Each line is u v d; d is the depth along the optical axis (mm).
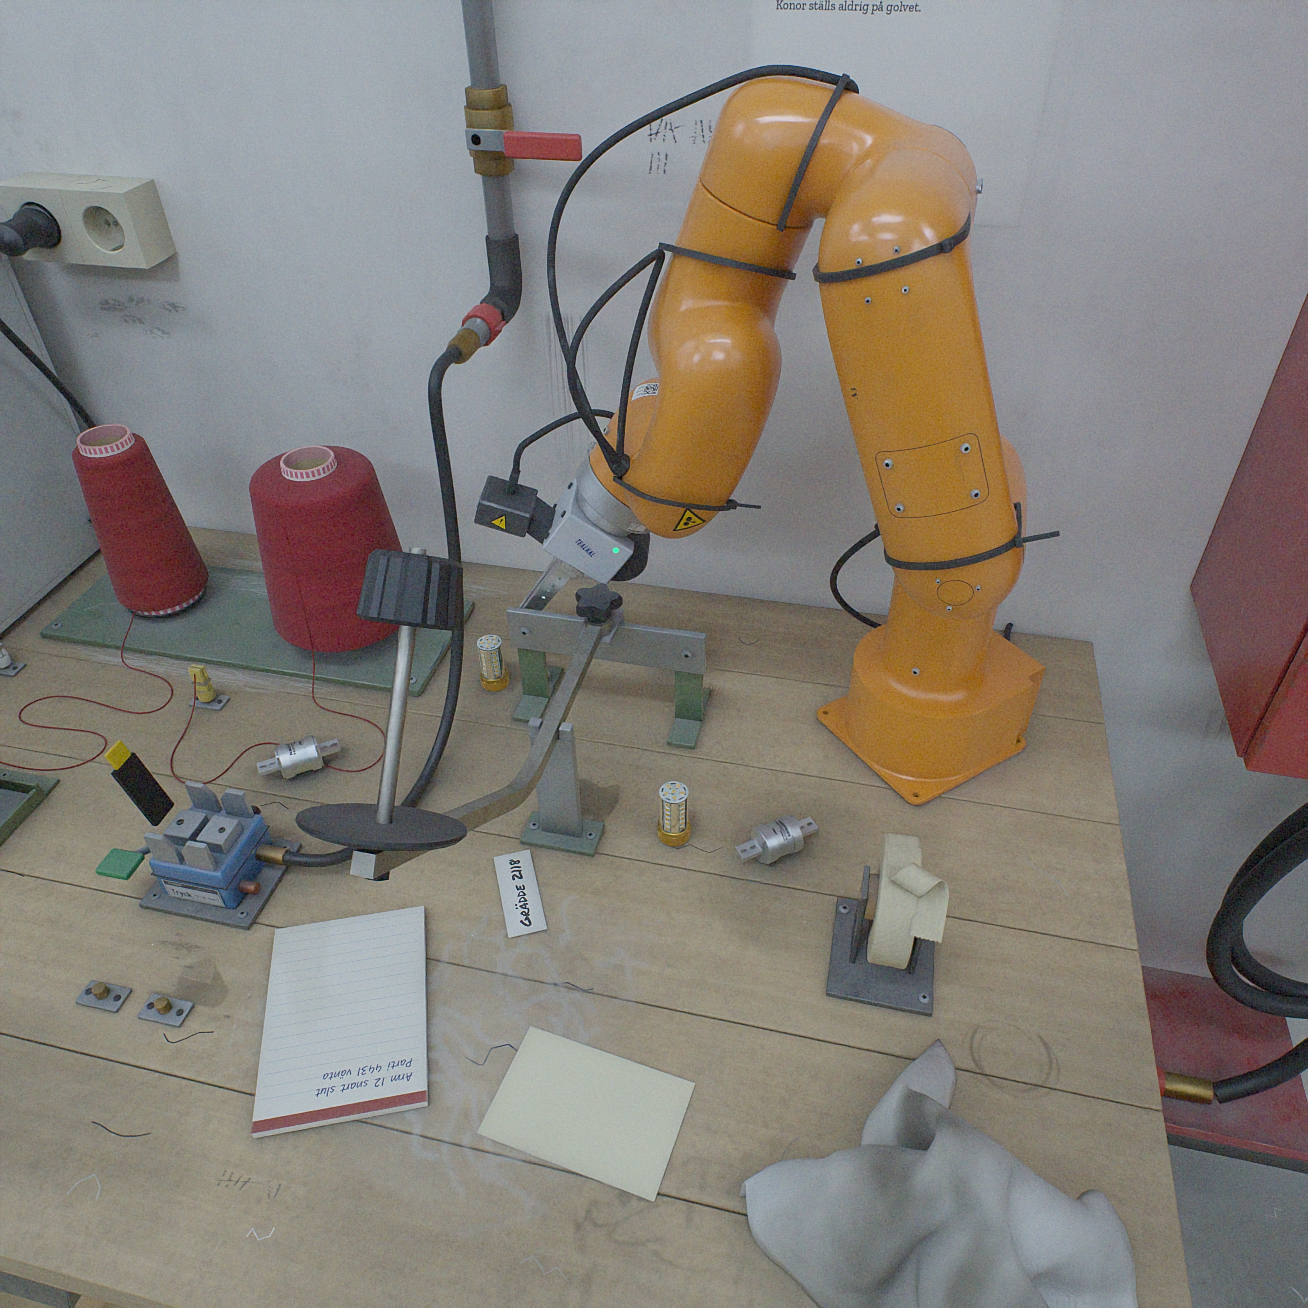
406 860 487
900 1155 530
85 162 908
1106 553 916
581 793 830
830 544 978
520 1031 669
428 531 1085
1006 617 983
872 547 969
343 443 1038
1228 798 1059
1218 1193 1415
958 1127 514
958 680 788
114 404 1076
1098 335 799
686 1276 556
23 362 974
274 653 962
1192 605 929
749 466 945
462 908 745
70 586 1065
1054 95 706
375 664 947
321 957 707
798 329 853
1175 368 802
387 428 1013
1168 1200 583
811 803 818
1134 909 1196
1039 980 692
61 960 717
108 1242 574
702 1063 650
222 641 977
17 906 753
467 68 784
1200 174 715
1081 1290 535
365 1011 674
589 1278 556
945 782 824
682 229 650
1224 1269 1343
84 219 897
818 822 803
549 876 766
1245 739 743
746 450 688
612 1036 666
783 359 872
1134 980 691
